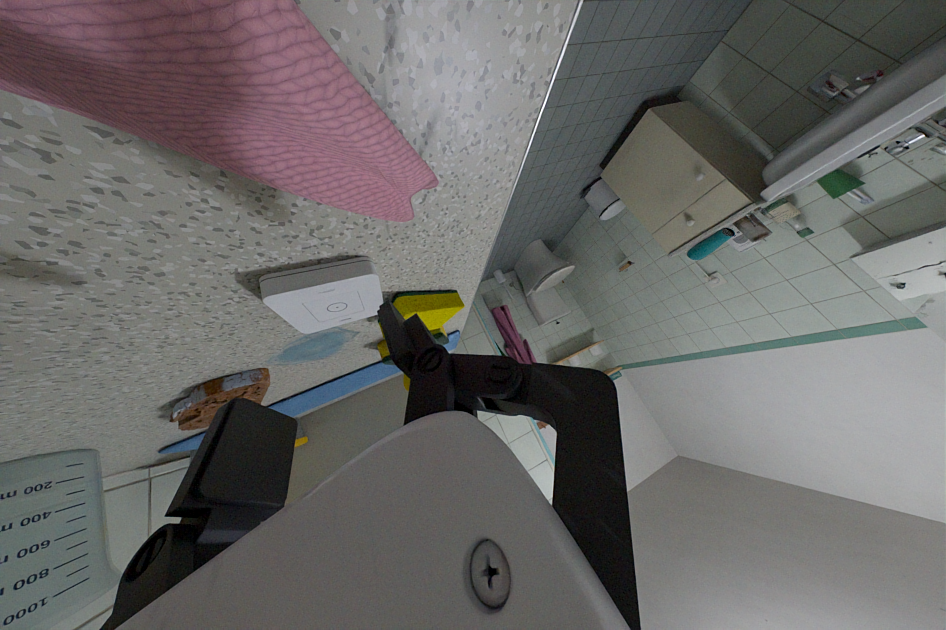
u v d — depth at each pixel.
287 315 0.142
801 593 1.014
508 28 0.075
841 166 0.914
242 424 0.085
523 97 0.097
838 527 1.169
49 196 0.066
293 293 0.126
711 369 1.657
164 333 0.132
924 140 0.798
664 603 1.188
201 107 0.051
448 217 0.145
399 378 0.658
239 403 0.089
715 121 1.219
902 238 0.834
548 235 2.293
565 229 2.335
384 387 0.645
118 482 0.352
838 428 1.210
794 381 1.297
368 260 0.144
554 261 2.096
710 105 1.215
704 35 1.055
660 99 1.275
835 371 1.153
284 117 0.056
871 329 1.018
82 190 0.068
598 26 0.845
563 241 2.537
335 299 0.148
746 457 1.651
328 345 0.247
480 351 1.322
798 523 1.259
